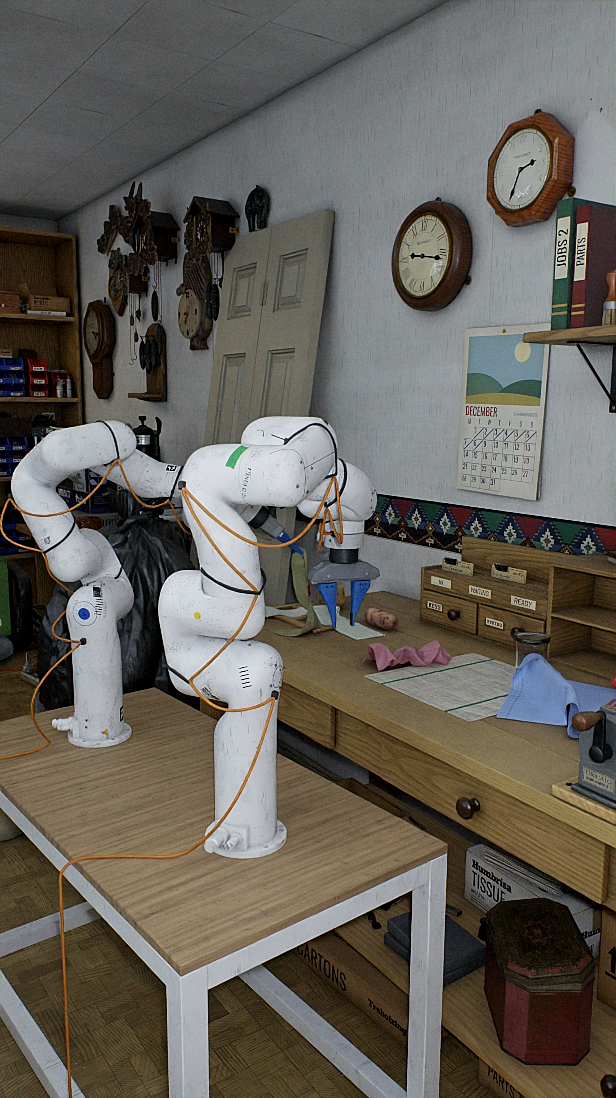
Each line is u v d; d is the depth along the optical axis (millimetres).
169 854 1264
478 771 1282
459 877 1994
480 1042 1475
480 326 2087
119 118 2939
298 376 2581
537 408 1953
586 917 1669
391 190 2316
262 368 2760
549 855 1204
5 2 2100
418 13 2147
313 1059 1685
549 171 1814
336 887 1180
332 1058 1535
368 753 1574
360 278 2461
